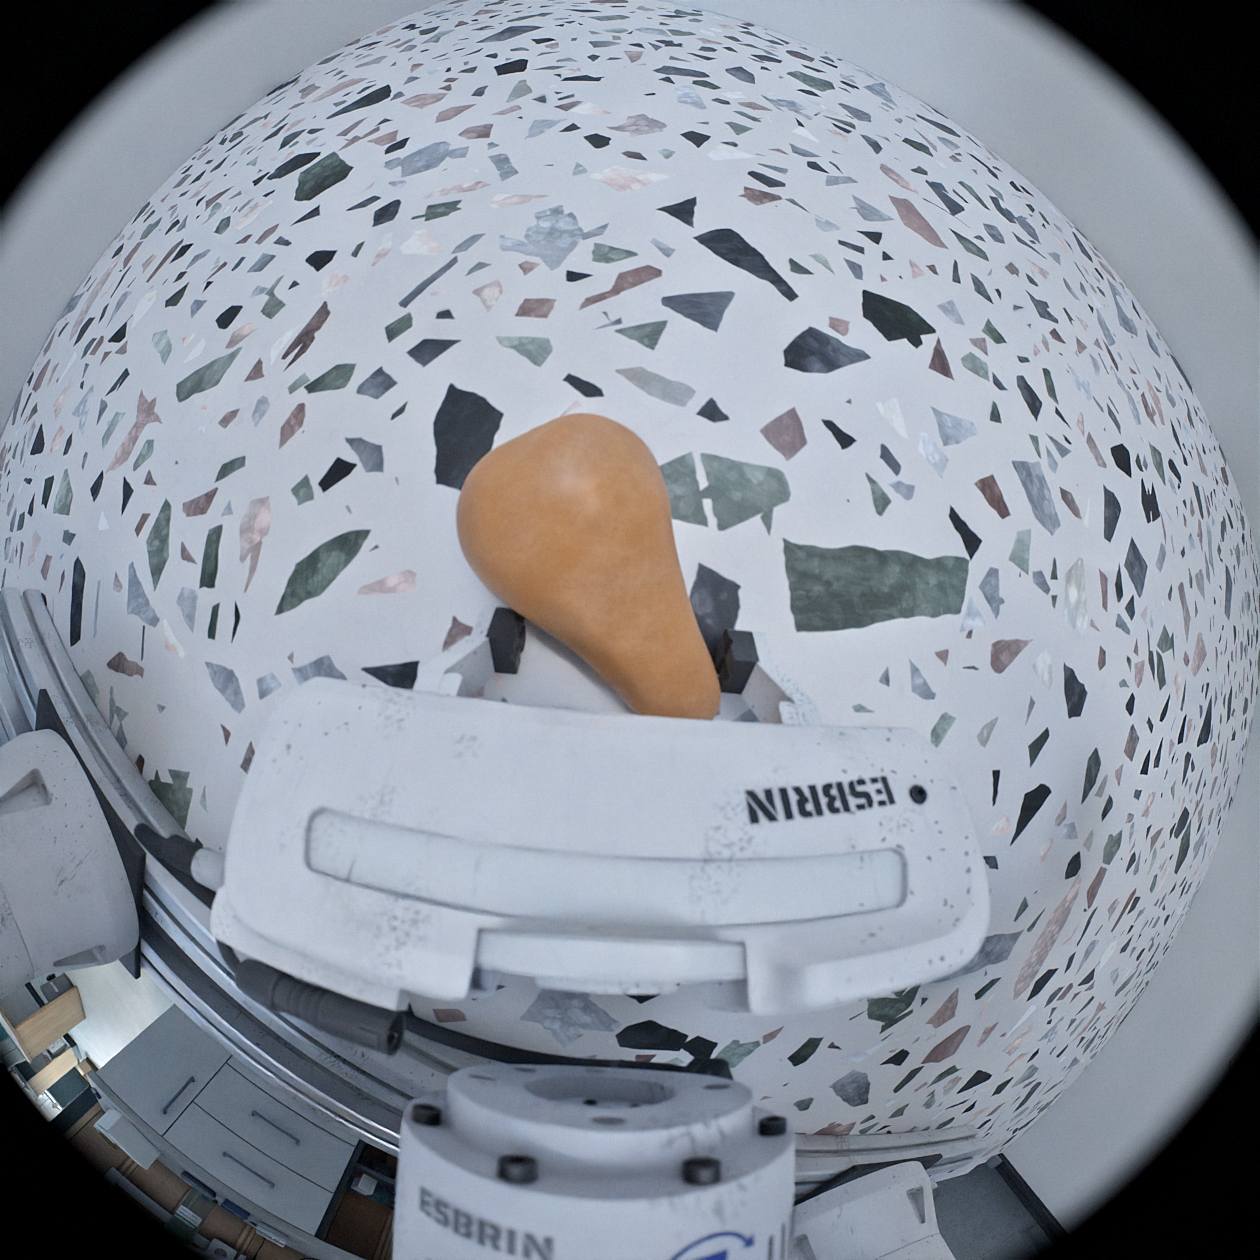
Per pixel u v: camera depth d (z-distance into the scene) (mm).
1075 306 188
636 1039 170
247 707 164
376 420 167
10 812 63
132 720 159
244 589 164
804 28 163
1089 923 184
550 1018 168
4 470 146
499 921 72
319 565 166
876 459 175
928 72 145
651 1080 68
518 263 170
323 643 166
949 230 182
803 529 174
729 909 79
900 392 177
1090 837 182
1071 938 183
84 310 151
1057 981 183
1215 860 195
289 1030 123
